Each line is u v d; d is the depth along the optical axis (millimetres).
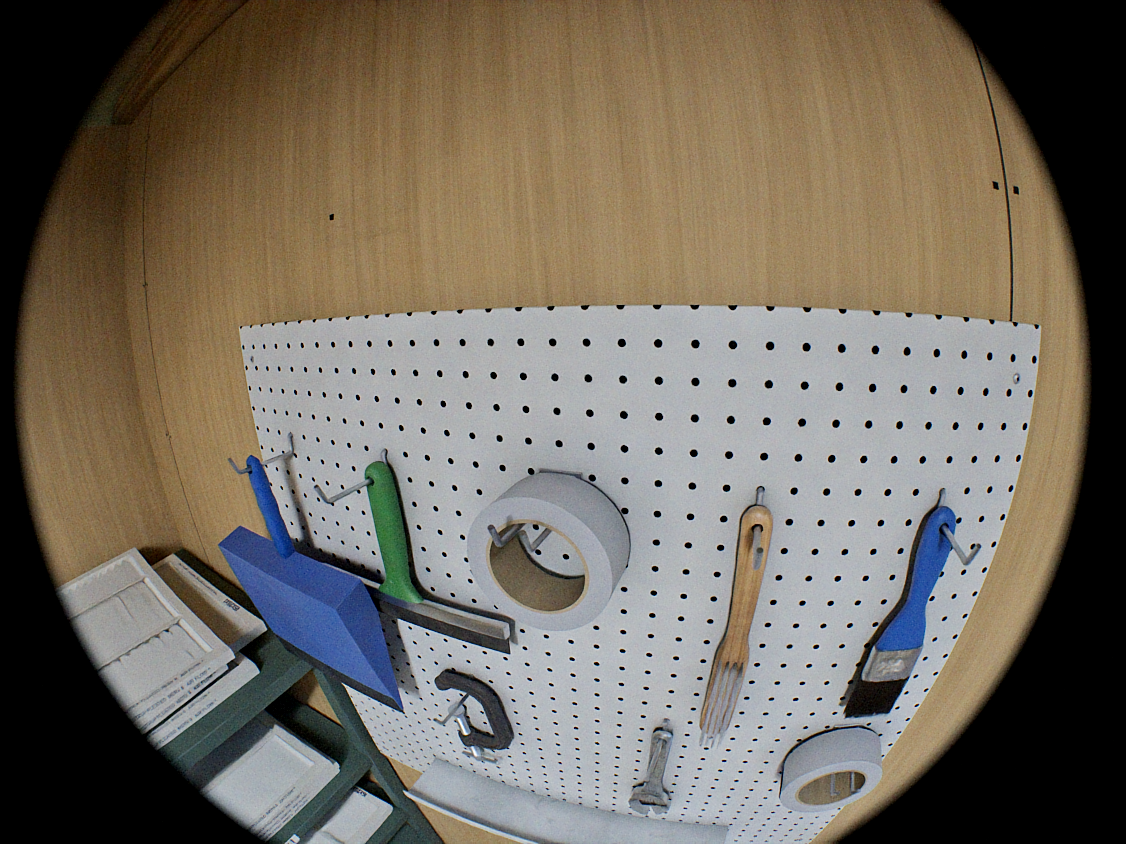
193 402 654
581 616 333
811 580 320
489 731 520
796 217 294
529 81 338
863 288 286
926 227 254
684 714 397
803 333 288
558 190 354
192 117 523
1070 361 209
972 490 253
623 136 325
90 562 603
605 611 397
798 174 285
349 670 487
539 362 364
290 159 451
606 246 351
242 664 534
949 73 206
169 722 366
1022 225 212
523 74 338
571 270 365
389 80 383
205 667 450
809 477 306
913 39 211
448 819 770
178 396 680
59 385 571
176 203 574
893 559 290
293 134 442
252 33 441
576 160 343
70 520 571
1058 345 214
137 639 457
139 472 775
